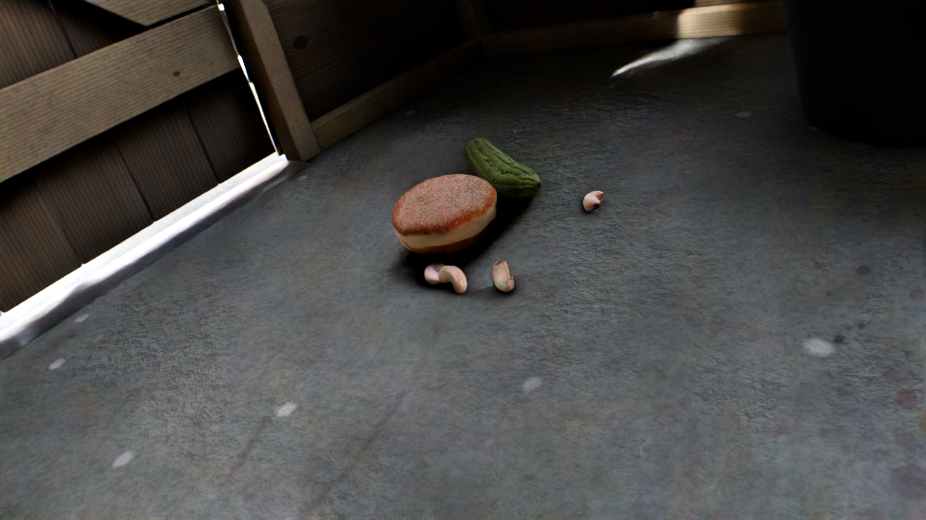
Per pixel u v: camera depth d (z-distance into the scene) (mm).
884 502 268
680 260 479
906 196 465
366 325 521
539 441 363
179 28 831
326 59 1022
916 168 494
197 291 669
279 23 950
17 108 694
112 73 772
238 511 375
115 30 789
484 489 343
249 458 415
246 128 948
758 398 343
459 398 414
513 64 1142
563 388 396
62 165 758
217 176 921
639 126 731
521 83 1019
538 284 505
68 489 433
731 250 471
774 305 405
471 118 927
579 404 380
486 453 366
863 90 522
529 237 574
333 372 476
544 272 517
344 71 1051
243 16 869
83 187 780
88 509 409
